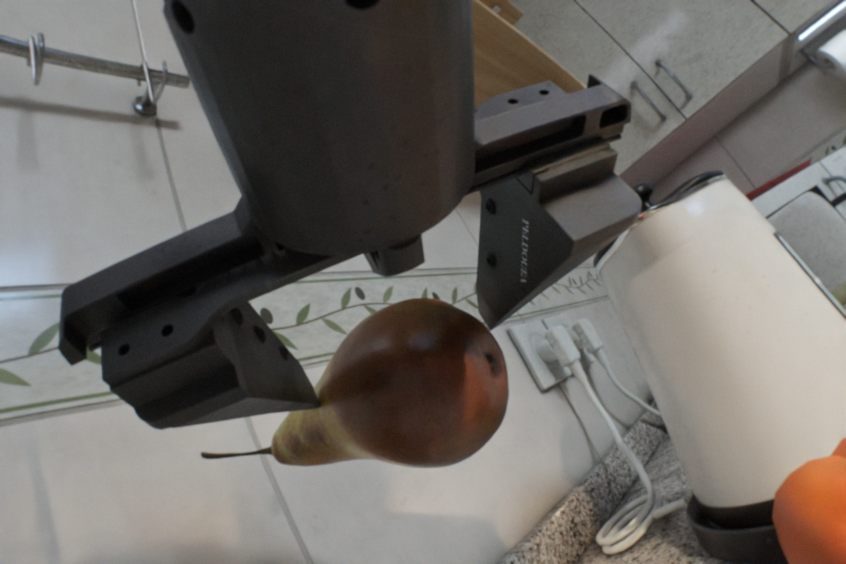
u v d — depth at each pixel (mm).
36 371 216
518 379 524
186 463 249
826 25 971
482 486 393
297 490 285
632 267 284
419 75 73
